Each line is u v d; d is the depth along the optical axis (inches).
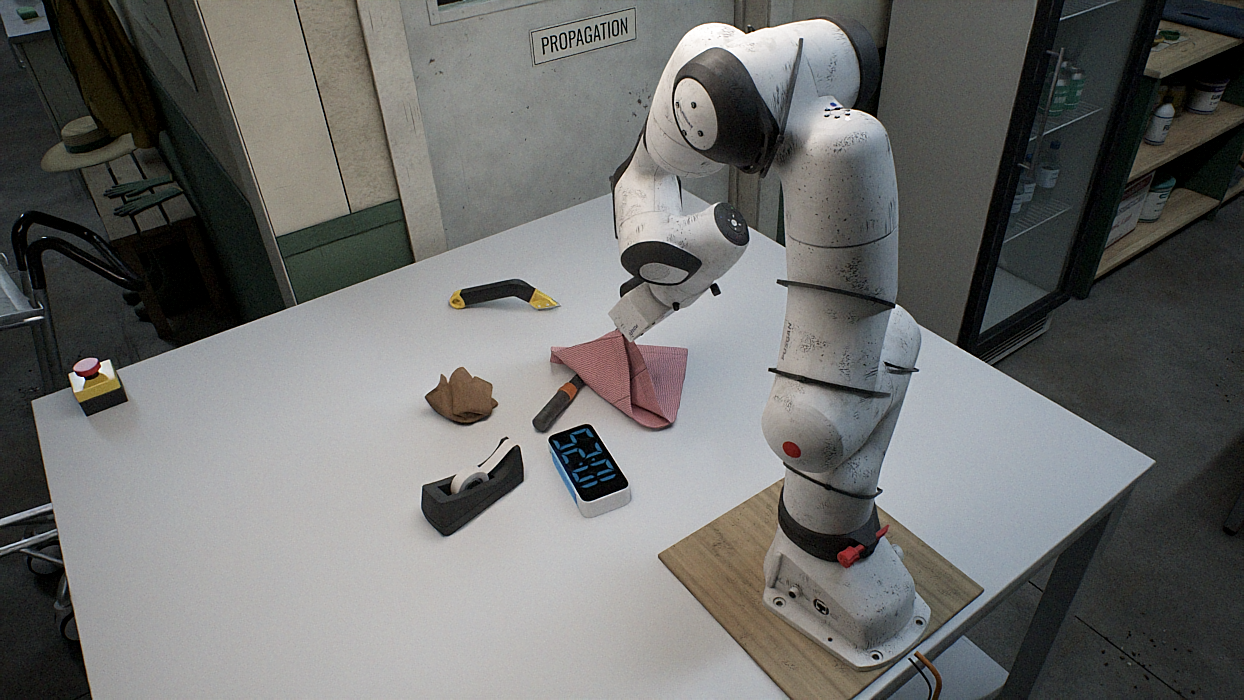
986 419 54.11
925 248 101.38
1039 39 80.07
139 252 118.18
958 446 52.25
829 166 29.80
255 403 57.70
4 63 234.00
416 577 45.63
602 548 46.82
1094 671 78.11
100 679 41.24
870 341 32.91
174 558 47.16
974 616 43.05
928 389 56.63
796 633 41.76
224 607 44.44
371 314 65.85
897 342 36.30
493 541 47.46
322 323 65.09
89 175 130.65
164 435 55.39
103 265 71.66
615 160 88.21
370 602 44.43
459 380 56.78
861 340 32.79
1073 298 126.25
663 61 85.71
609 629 42.69
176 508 50.18
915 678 68.23
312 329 64.49
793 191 31.23
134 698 40.38
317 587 45.30
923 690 67.38
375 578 45.66
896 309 37.84
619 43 81.44
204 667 41.63
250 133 61.45
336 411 56.77
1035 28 79.98
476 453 53.14
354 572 46.03
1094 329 119.98
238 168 67.70
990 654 79.90
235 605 44.52
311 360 61.38
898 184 101.09
